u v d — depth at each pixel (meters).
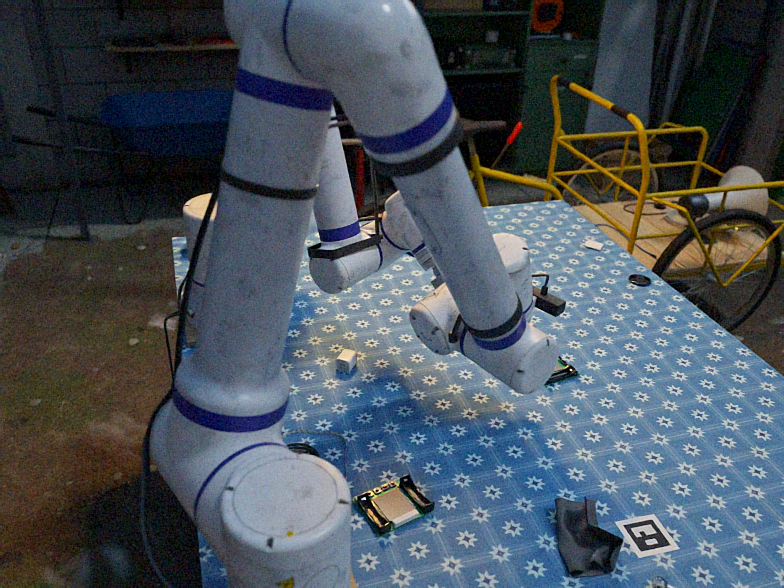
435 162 0.783
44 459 2.463
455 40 4.748
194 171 4.686
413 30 0.697
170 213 4.227
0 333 3.103
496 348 1.065
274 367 0.957
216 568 1.130
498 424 1.449
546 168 4.865
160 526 2.231
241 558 0.828
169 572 0.976
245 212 0.848
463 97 4.506
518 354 1.064
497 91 4.539
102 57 4.199
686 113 5.057
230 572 0.872
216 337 0.911
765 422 1.482
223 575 1.119
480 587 1.116
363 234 1.489
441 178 0.820
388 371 1.590
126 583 2.051
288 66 0.782
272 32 0.761
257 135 0.816
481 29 4.762
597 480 1.323
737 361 1.668
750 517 1.258
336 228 1.420
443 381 1.565
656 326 1.788
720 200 3.216
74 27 4.081
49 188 4.476
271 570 0.819
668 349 1.702
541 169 4.857
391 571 1.136
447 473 1.326
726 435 1.443
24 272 3.566
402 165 0.783
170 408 1.023
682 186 4.874
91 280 3.523
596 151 3.551
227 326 0.901
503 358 1.079
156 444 1.014
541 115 4.661
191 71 4.376
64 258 3.708
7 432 2.573
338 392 1.520
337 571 0.872
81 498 2.318
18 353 2.982
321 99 0.821
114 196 4.414
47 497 2.317
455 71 4.361
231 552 0.842
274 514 0.842
